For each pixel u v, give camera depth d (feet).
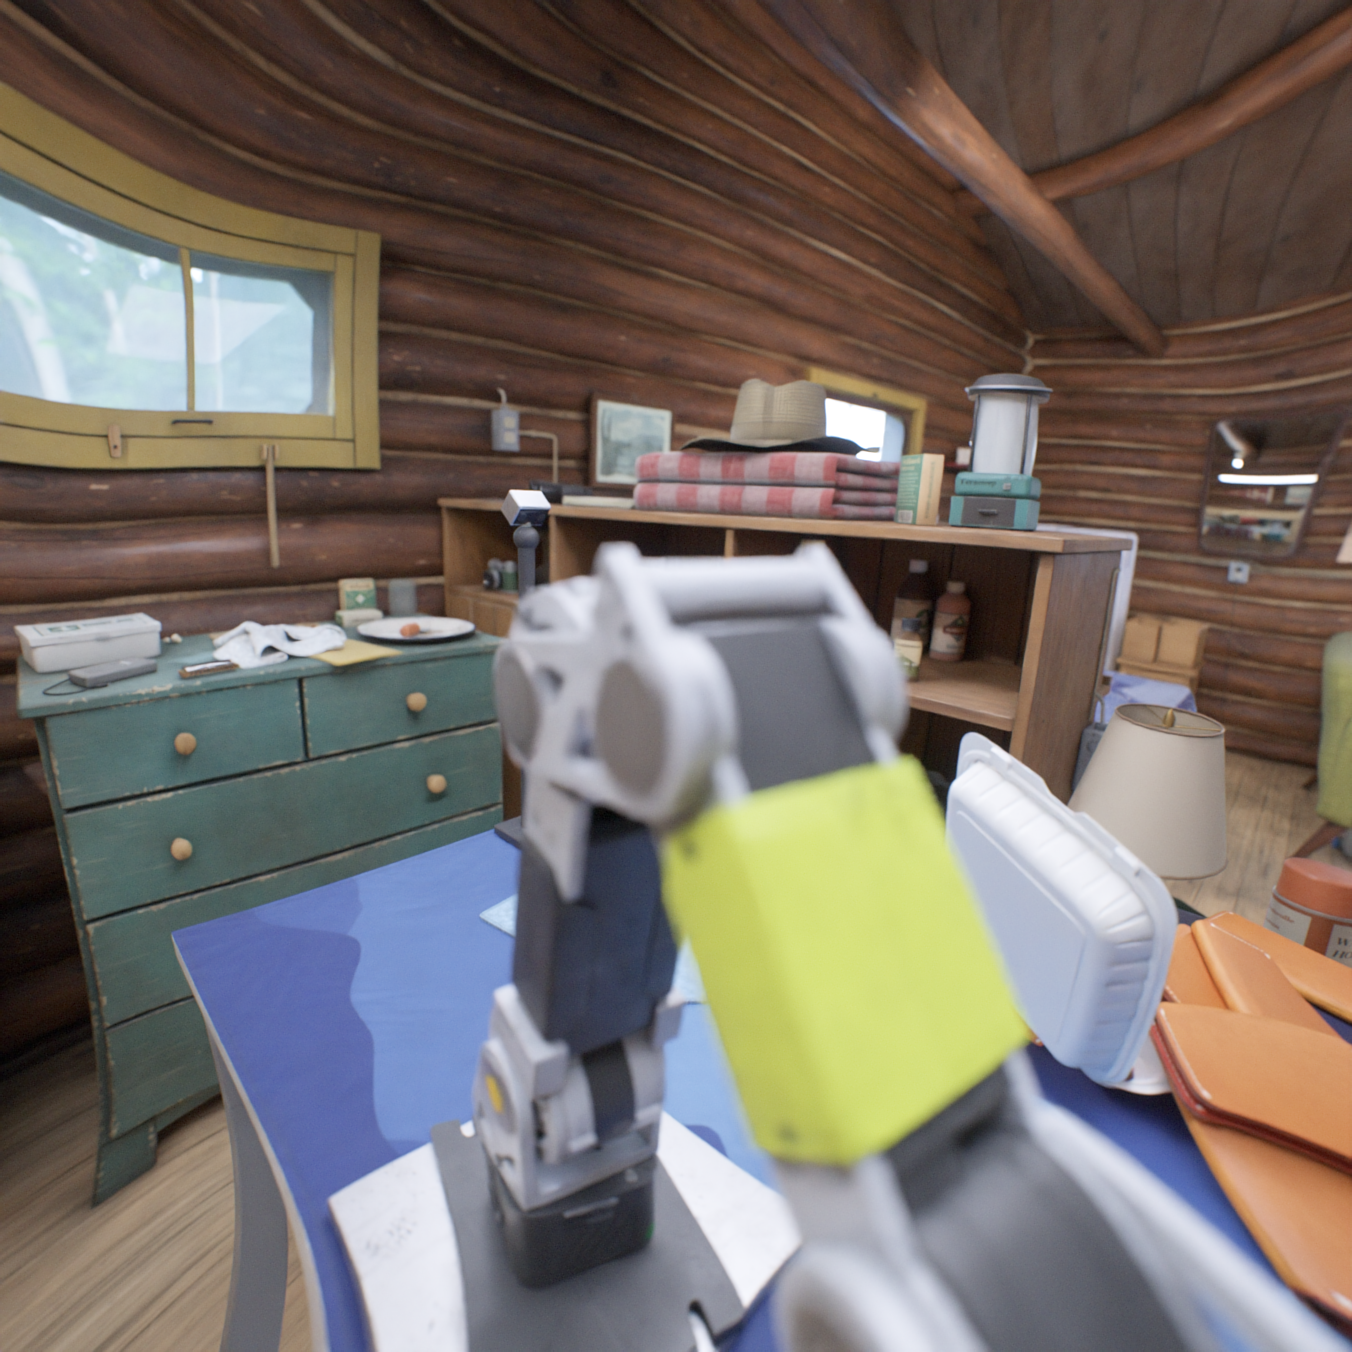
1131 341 12.070
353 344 5.376
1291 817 9.930
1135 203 10.617
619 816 0.969
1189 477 12.976
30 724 4.380
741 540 3.913
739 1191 1.304
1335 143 9.807
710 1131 1.497
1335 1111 1.372
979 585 4.055
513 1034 0.950
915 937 0.544
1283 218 10.495
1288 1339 0.457
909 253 10.969
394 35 5.131
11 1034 4.735
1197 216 10.585
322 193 5.002
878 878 0.553
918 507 3.354
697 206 7.612
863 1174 0.447
